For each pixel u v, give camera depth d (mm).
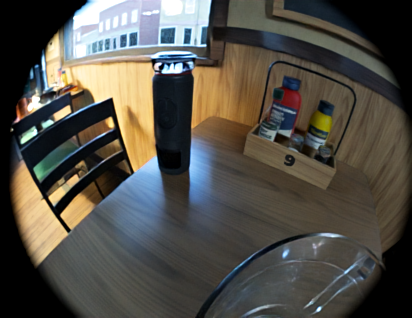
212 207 334
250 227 305
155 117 310
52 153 848
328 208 346
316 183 399
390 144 401
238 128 589
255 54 504
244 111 638
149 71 719
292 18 360
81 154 508
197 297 204
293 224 313
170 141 330
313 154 442
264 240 285
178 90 274
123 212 301
